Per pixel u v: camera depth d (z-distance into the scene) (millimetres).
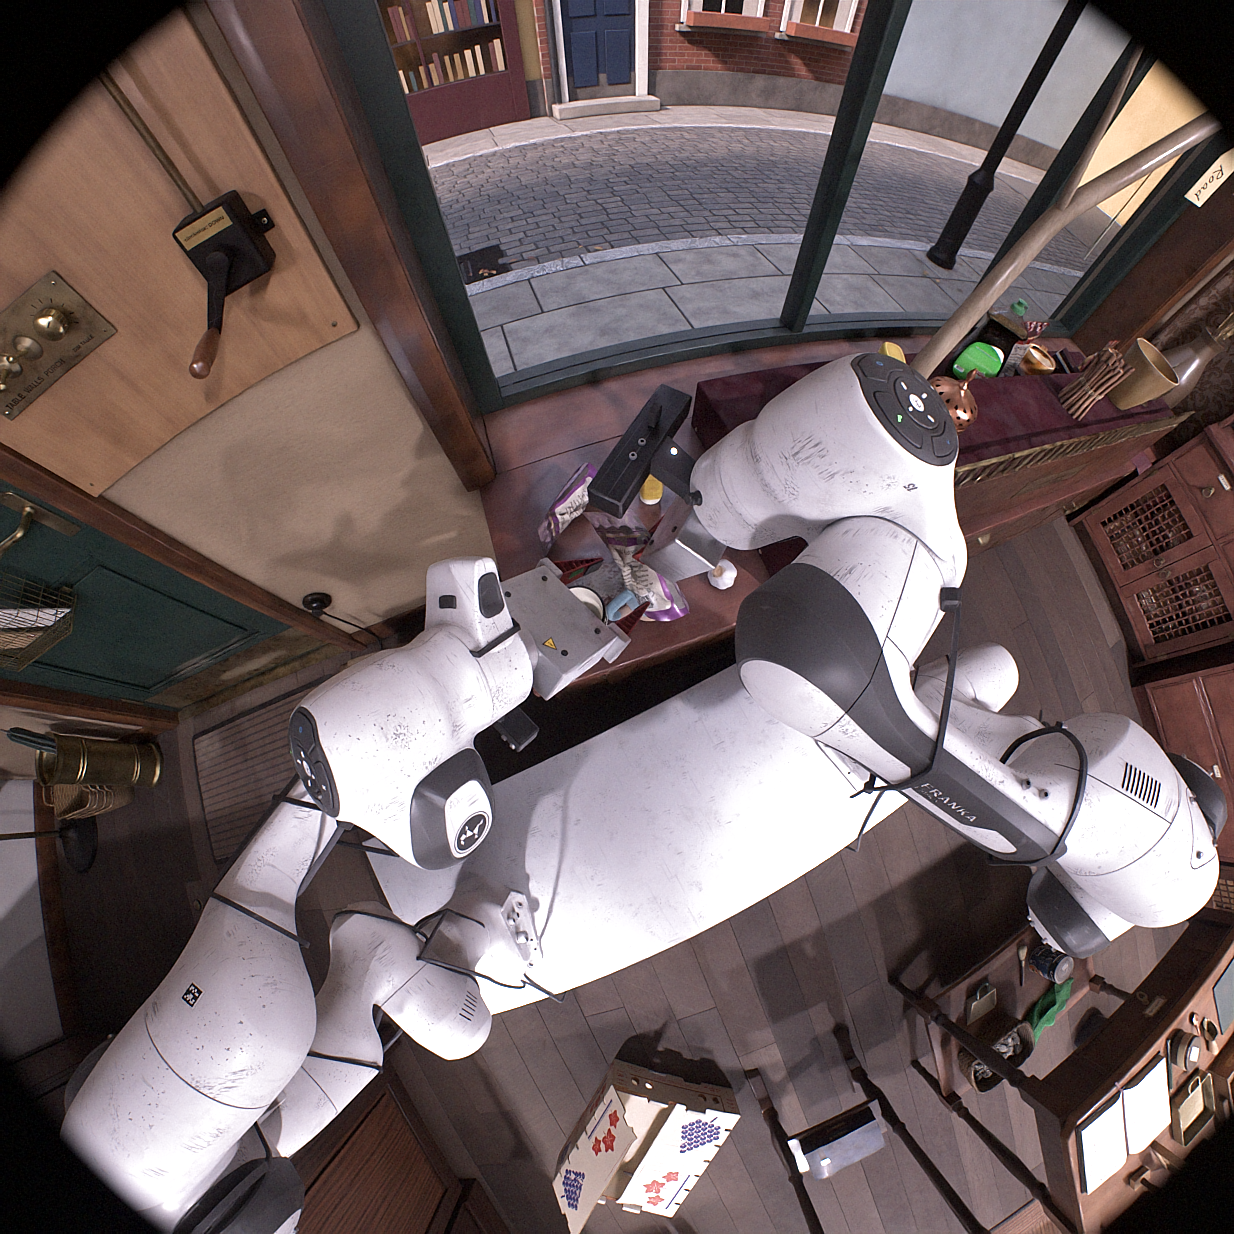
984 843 202
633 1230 723
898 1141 802
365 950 397
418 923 559
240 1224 89
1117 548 1259
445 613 322
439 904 753
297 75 159
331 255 342
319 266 336
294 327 387
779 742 850
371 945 407
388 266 384
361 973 368
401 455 709
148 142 132
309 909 1073
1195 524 877
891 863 1134
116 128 118
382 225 334
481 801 300
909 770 202
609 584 797
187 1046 115
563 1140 858
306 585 922
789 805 814
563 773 835
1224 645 905
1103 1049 390
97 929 929
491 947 629
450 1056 368
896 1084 886
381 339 469
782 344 986
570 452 880
